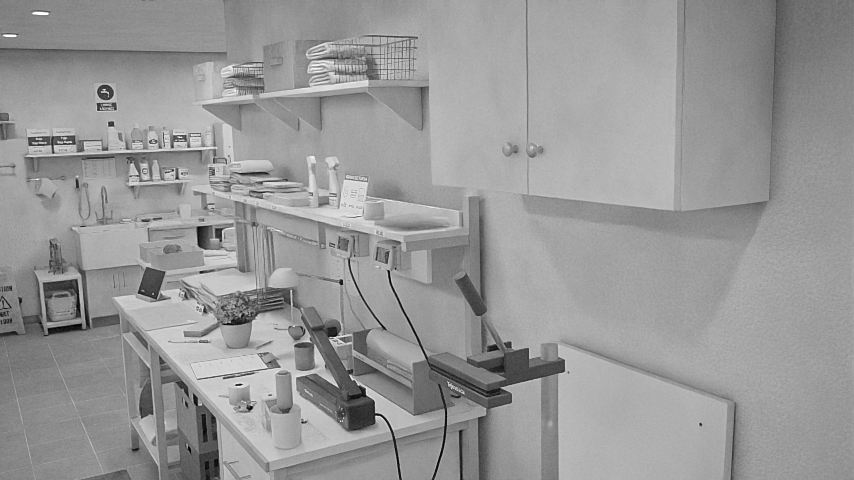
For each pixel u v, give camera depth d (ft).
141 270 20.768
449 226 8.397
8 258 24.350
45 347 22.134
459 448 9.269
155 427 12.552
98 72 25.049
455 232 8.169
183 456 12.270
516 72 6.132
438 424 8.259
